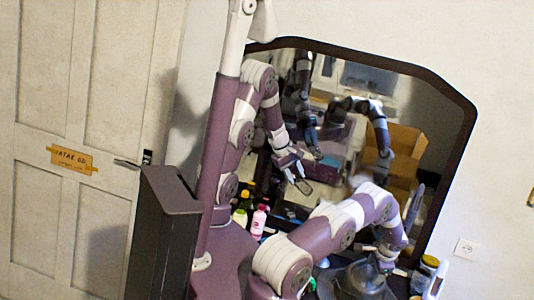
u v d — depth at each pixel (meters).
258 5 0.866
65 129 1.928
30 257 2.192
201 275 1.009
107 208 1.975
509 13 1.504
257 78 1.180
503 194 1.669
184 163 1.978
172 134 1.954
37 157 1.996
